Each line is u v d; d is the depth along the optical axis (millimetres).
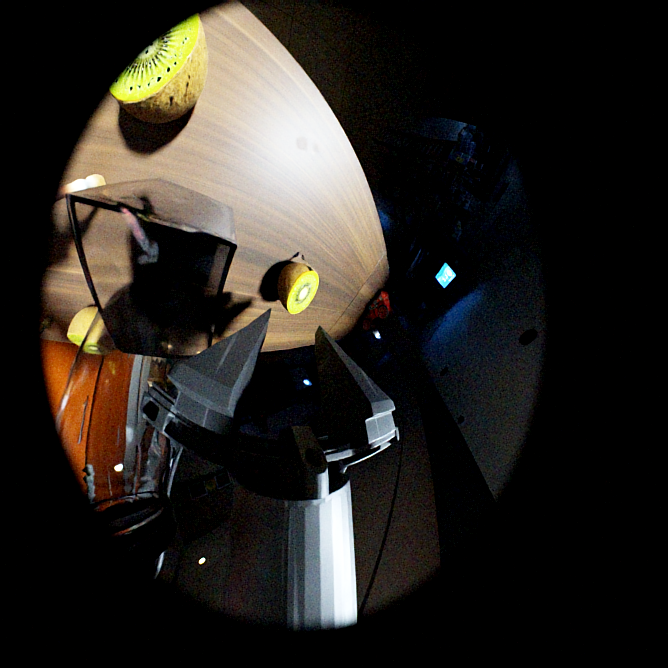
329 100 350
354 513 479
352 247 194
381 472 799
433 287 2927
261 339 77
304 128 56
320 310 278
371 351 8204
